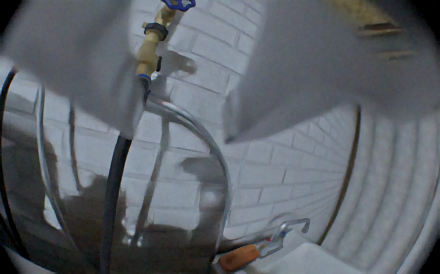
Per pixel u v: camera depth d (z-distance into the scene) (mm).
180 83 285
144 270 277
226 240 412
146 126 261
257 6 346
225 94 335
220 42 312
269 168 443
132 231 261
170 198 302
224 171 305
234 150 367
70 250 164
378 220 660
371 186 874
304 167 570
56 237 143
